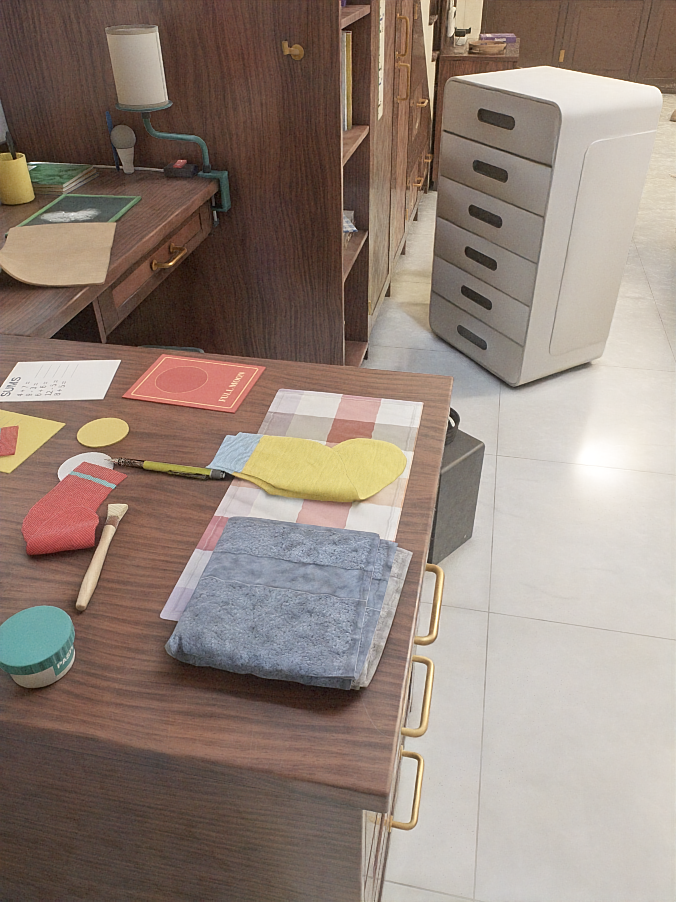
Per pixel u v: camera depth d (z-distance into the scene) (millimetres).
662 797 1255
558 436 2141
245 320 2058
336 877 609
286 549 661
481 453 1621
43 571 688
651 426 2176
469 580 1676
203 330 2108
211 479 799
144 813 614
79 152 1863
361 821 543
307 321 2018
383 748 535
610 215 2100
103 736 546
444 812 1239
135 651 610
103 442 856
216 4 1593
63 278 1254
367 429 872
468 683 1449
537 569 1701
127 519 747
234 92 1695
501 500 1907
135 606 650
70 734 551
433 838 1204
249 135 1747
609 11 6037
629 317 2777
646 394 2324
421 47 3059
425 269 3191
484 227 2229
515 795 1261
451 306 2514
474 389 2363
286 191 1810
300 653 567
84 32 1686
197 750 536
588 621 1573
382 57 2163
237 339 2102
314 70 1631
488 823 1223
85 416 906
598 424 2189
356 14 1739
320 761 527
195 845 631
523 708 1401
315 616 596
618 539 1780
